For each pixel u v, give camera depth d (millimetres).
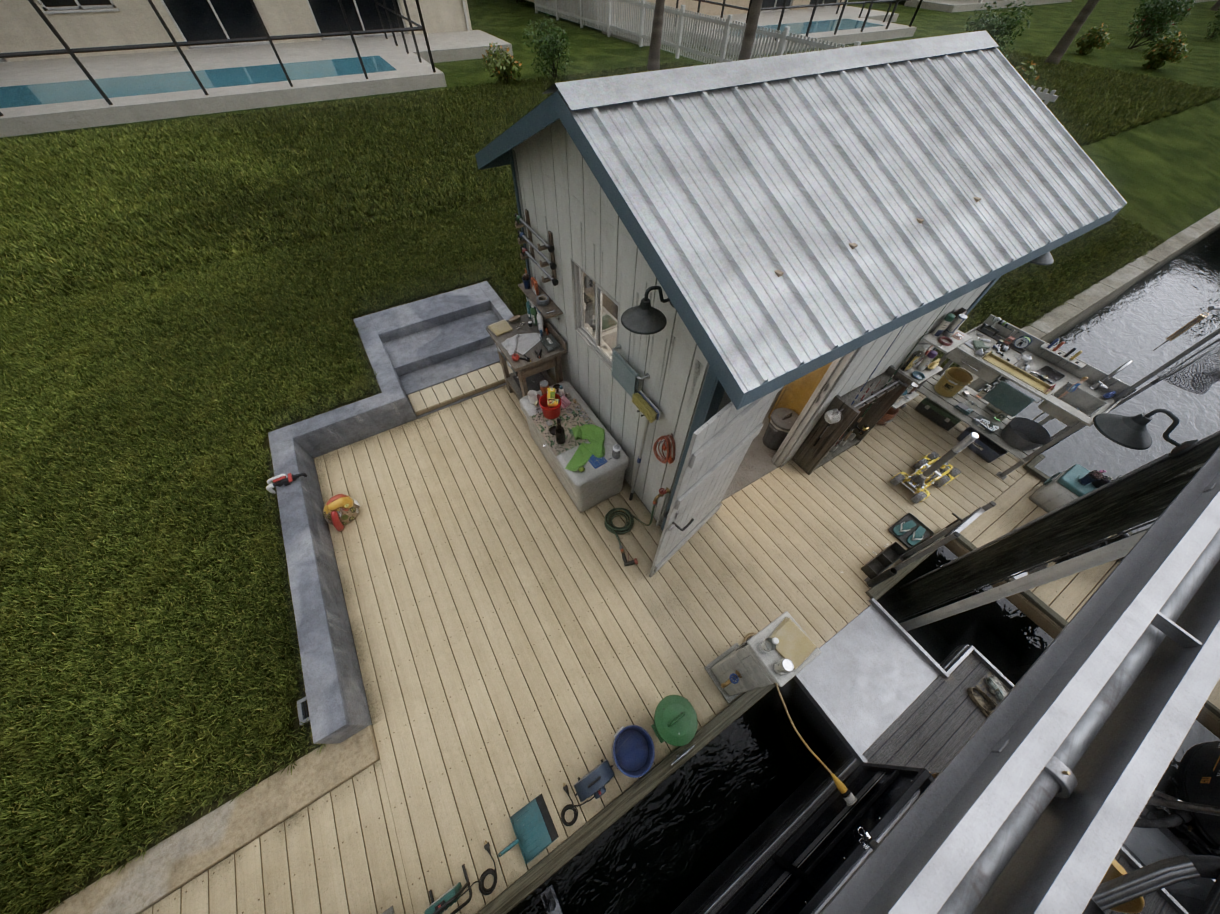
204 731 2605
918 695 2926
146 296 5088
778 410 4037
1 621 2830
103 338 4600
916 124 2535
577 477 3315
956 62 2888
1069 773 899
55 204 6576
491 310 5292
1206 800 2315
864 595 3354
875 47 2636
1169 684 1005
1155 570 1167
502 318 5006
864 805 2229
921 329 3381
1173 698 968
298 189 6951
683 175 1903
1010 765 884
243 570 3126
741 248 1883
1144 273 7218
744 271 1822
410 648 3057
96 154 7875
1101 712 995
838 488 3984
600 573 3422
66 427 3799
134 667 2748
